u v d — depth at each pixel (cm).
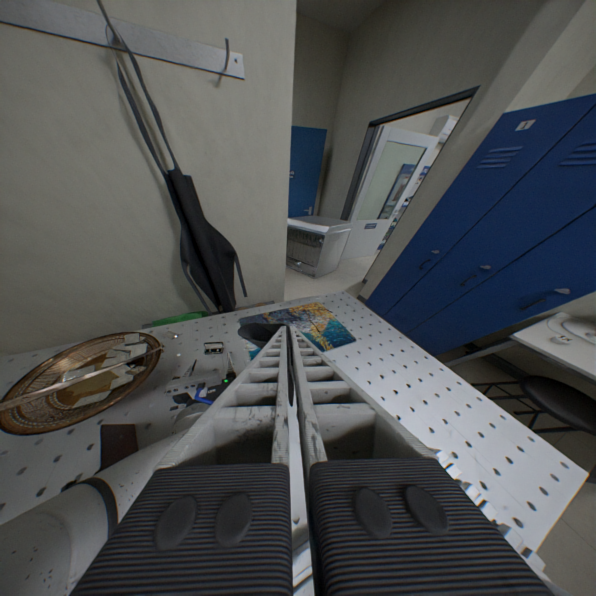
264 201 72.6
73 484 12.9
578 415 74.4
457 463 33.2
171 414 38.2
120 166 50.8
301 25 147.3
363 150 186.1
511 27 88.1
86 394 36.0
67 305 79.8
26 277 65.3
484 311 100.1
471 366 136.7
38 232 56.3
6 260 59.3
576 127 61.1
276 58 45.0
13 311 73.7
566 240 69.6
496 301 94.1
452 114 244.3
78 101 40.4
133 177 53.6
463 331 113.1
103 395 35.3
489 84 99.3
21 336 84.6
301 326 63.0
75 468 30.6
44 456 31.7
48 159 45.5
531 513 28.4
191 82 43.5
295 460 32.6
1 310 71.8
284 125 55.8
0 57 33.9
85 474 30.1
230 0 37.1
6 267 60.8
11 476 29.5
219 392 33.7
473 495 27.6
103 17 34.0
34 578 7.8
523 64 69.3
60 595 8.1
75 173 49.0
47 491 28.3
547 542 68.8
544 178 69.8
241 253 89.3
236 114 50.4
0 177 45.2
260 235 84.7
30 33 33.2
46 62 35.8
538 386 84.9
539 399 79.7
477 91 103.9
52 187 49.6
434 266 116.9
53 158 45.7
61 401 34.4
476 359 142.6
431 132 251.4
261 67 45.3
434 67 117.1
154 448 16.9
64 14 32.7
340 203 238.9
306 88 177.2
